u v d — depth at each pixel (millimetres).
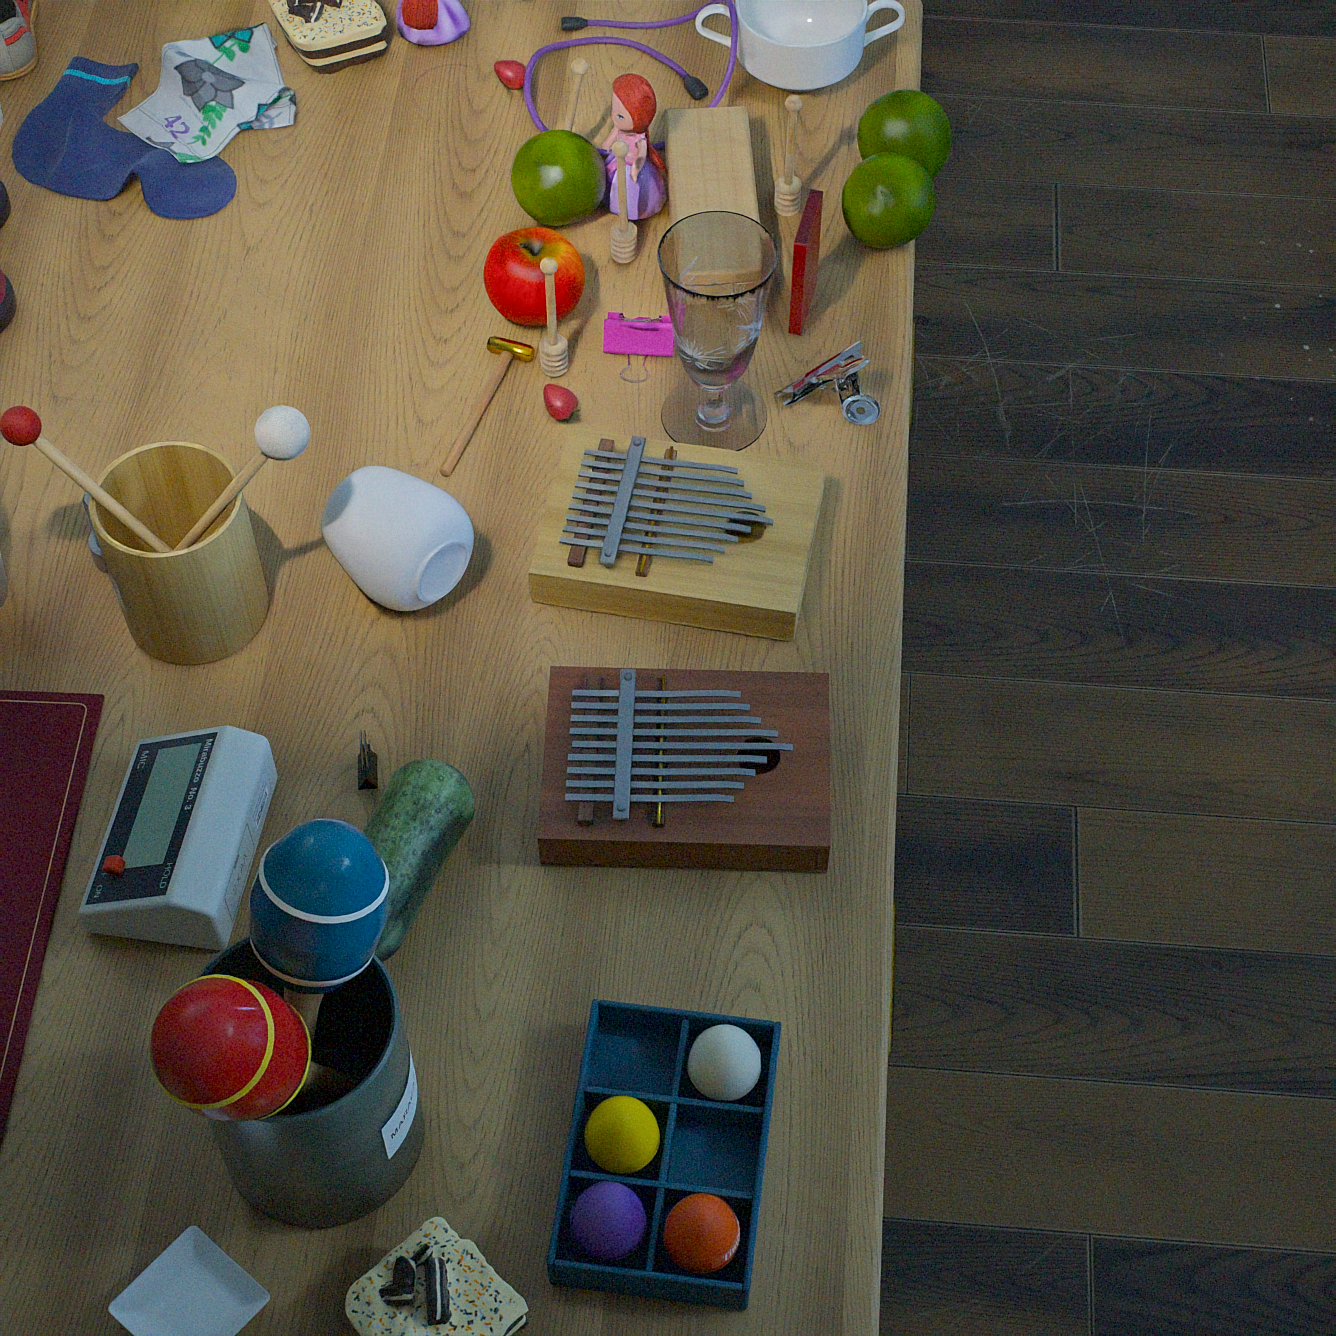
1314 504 2669
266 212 1754
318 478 1603
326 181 1773
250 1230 1291
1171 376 2783
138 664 1513
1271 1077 2256
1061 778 2455
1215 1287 2135
